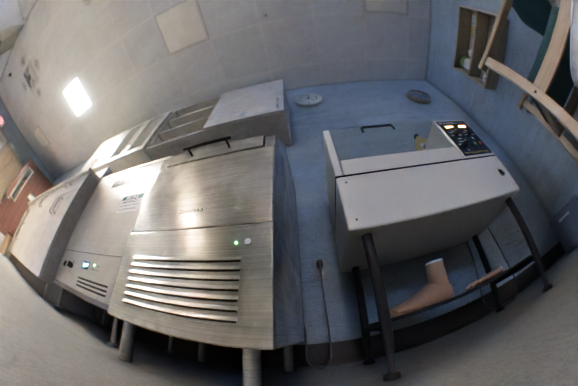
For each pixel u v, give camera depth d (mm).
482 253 614
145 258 445
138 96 2243
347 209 560
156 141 1658
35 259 505
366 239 525
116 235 620
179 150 1576
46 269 488
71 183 949
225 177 597
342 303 799
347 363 588
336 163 689
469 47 1137
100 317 755
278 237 484
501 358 112
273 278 375
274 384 369
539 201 719
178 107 2486
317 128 1709
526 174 863
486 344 208
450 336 481
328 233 1051
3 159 1253
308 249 1013
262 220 470
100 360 202
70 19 974
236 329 312
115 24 1370
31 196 1980
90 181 937
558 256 419
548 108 227
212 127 1439
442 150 634
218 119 1477
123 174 923
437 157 617
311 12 1673
